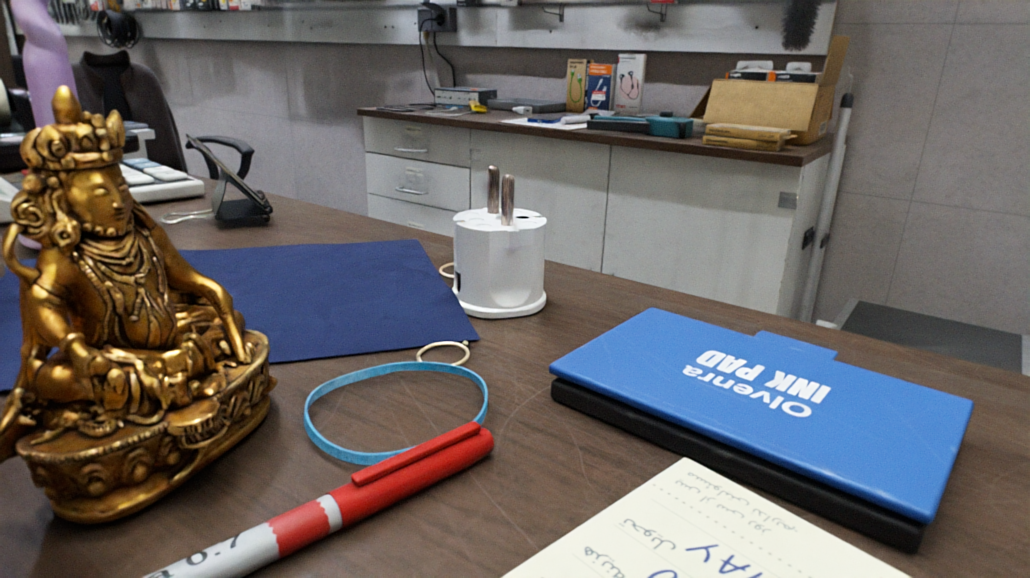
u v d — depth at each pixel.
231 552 0.143
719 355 0.227
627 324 0.251
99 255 0.163
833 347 0.267
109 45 3.320
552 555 0.140
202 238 0.393
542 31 1.982
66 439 0.155
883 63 1.512
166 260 0.187
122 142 0.166
